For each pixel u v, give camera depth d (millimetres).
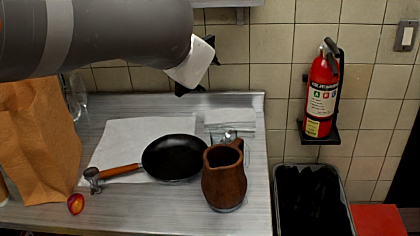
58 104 1023
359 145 1423
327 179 1461
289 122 1383
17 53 291
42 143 874
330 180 1443
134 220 949
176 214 959
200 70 706
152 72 1299
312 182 1496
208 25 1166
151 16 415
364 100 1287
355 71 1216
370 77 1224
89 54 380
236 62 1242
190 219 942
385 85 1237
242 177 900
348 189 1589
